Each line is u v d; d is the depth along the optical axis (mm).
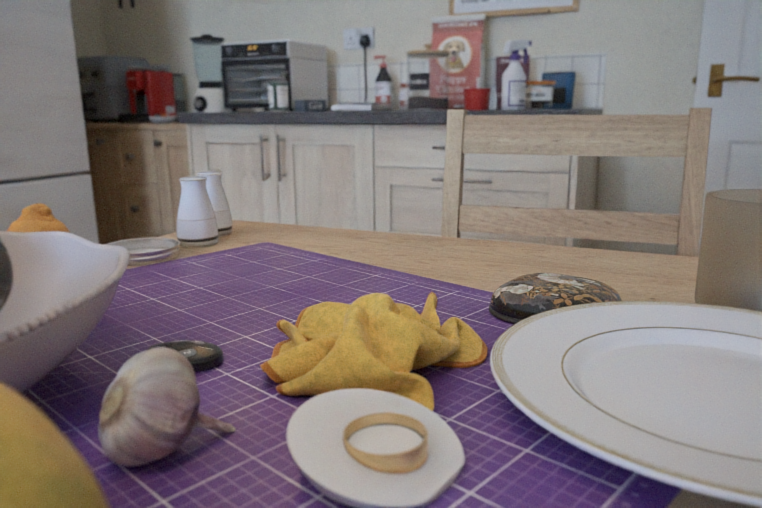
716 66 2053
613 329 455
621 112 2342
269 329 510
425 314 466
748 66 2027
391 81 2591
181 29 3093
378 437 318
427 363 412
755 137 2060
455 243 831
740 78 1987
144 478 307
